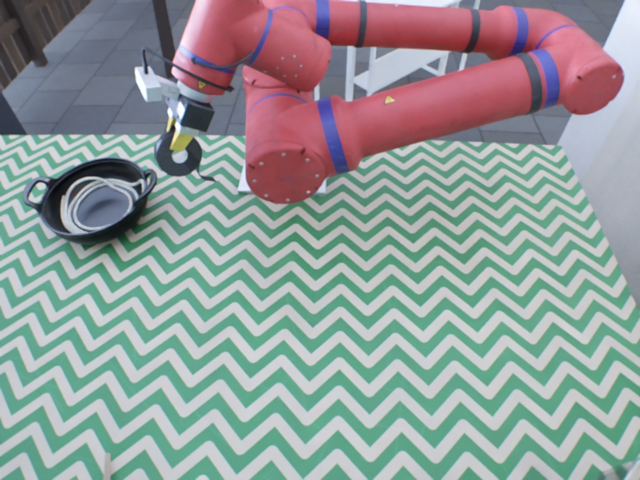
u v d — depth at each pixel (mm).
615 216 1592
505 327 839
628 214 1512
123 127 2688
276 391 764
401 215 1039
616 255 1576
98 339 831
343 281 918
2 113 1946
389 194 1086
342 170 840
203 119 704
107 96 2933
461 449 692
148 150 1214
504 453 685
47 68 3238
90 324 853
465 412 733
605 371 770
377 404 746
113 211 1053
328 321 856
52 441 700
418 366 791
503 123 2668
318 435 713
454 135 2588
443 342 822
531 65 752
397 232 1004
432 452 691
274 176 817
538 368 781
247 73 922
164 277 929
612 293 883
